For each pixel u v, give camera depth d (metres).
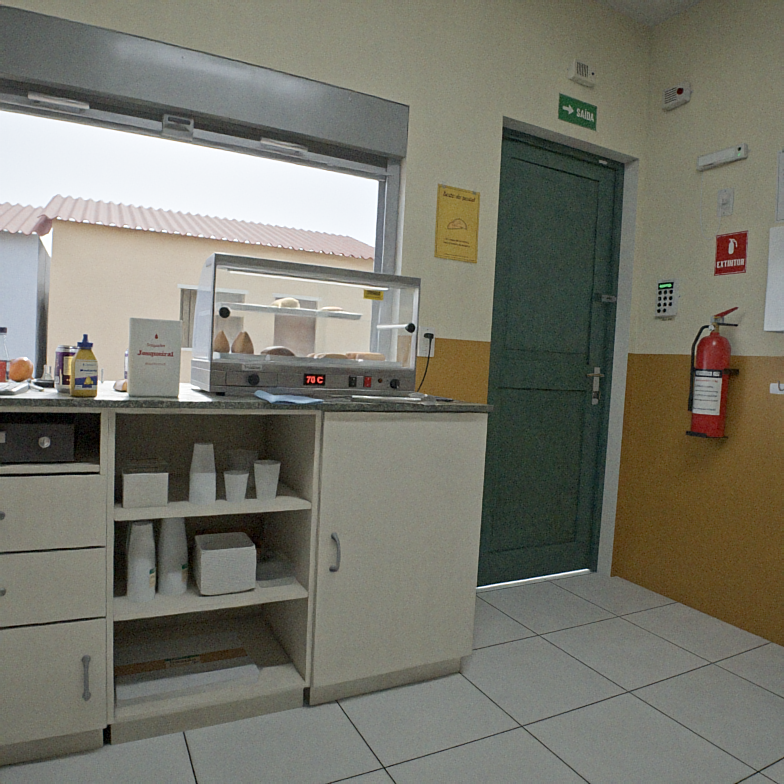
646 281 2.886
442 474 1.835
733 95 2.472
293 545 1.809
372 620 1.758
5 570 1.308
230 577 1.620
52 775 1.352
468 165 2.418
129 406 1.391
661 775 1.477
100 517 1.396
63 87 1.765
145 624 1.951
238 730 1.593
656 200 2.836
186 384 2.147
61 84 1.744
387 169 2.309
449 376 2.447
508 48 2.470
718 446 2.524
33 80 1.717
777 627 2.262
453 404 1.831
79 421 1.820
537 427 2.845
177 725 1.559
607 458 3.022
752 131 2.397
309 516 1.683
